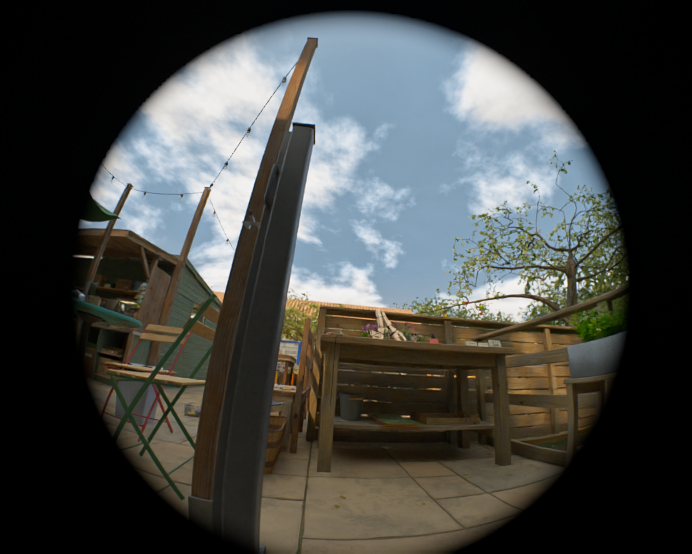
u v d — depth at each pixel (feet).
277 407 8.035
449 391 7.337
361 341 5.096
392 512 2.943
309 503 3.077
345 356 5.175
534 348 8.344
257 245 2.540
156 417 6.579
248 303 2.326
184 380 3.373
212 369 2.370
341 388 7.168
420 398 7.332
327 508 2.980
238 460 1.805
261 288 2.307
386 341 5.159
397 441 6.831
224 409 1.992
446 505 3.109
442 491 3.606
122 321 3.797
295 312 46.946
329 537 2.304
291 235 2.545
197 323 3.407
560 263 16.899
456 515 2.784
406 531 2.465
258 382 2.030
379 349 5.311
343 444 6.448
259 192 3.141
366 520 2.724
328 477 4.088
